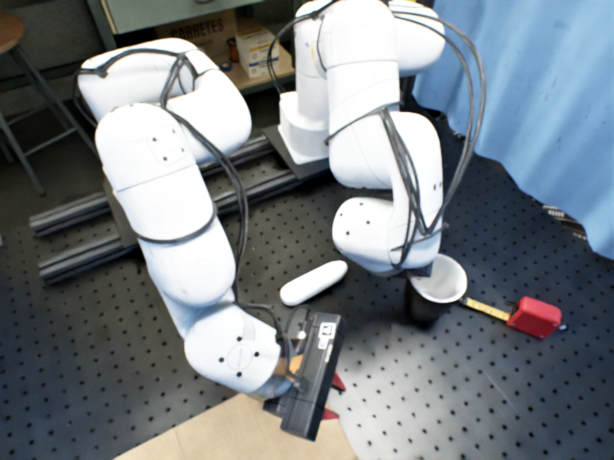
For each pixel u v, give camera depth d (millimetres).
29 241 770
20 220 1711
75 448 558
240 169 886
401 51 504
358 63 420
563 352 638
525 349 641
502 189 850
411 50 505
